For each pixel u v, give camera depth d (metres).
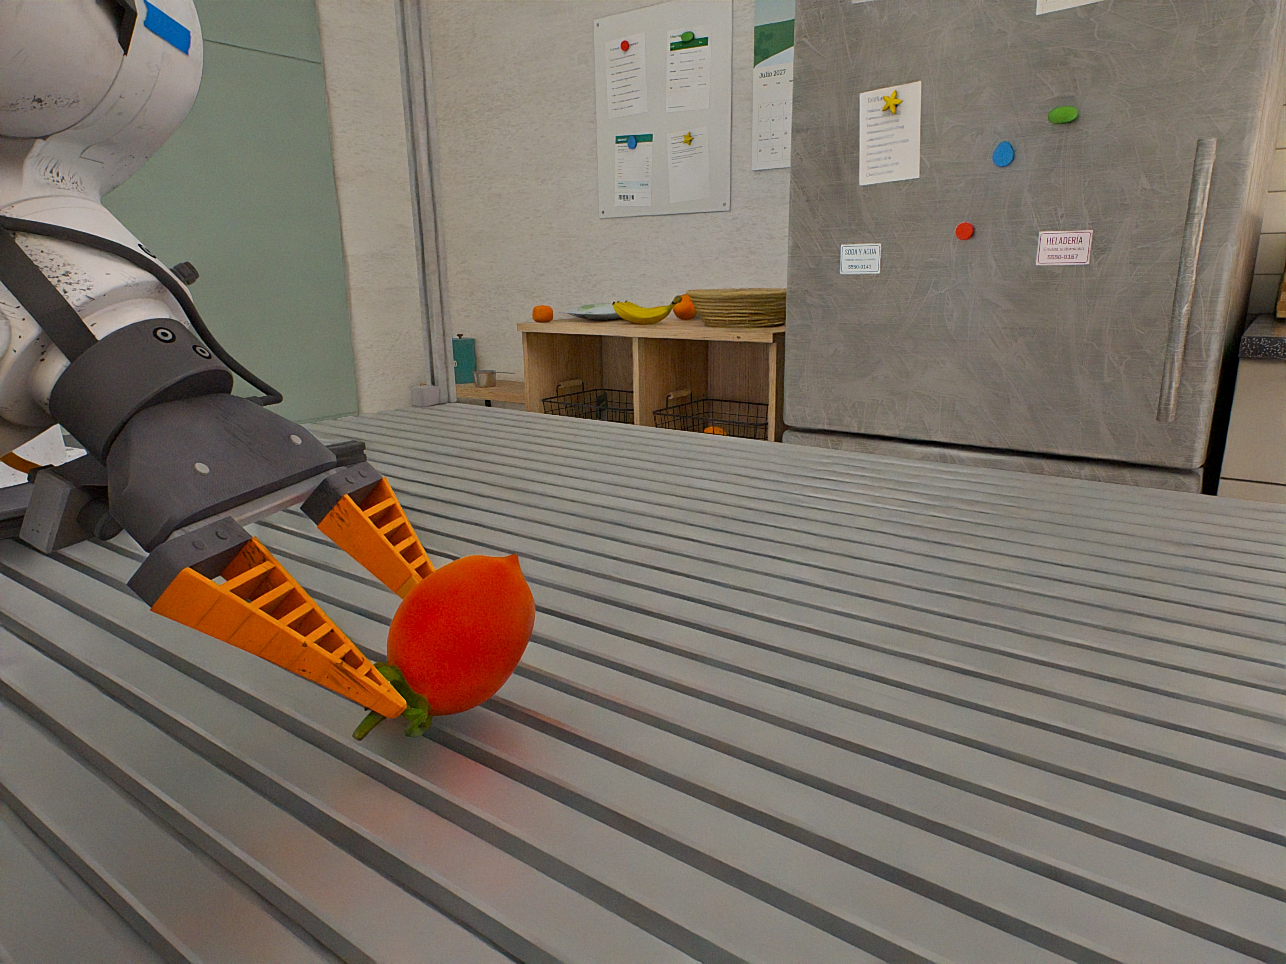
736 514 0.658
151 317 0.349
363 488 0.411
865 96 1.436
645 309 2.293
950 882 0.265
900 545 0.580
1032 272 1.340
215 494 0.325
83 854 0.285
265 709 0.386
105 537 0.379
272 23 2.457
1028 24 1.272
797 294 1.587
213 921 0.254
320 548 0.592
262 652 0.314
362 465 0.421
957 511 0.657
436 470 0.817
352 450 0.842
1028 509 0.660
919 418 1.498
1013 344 1.379
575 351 2.640
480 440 0.956
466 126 2.914
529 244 2.857
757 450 0.884
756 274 2.372
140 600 0.527
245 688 0.396
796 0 1.474
